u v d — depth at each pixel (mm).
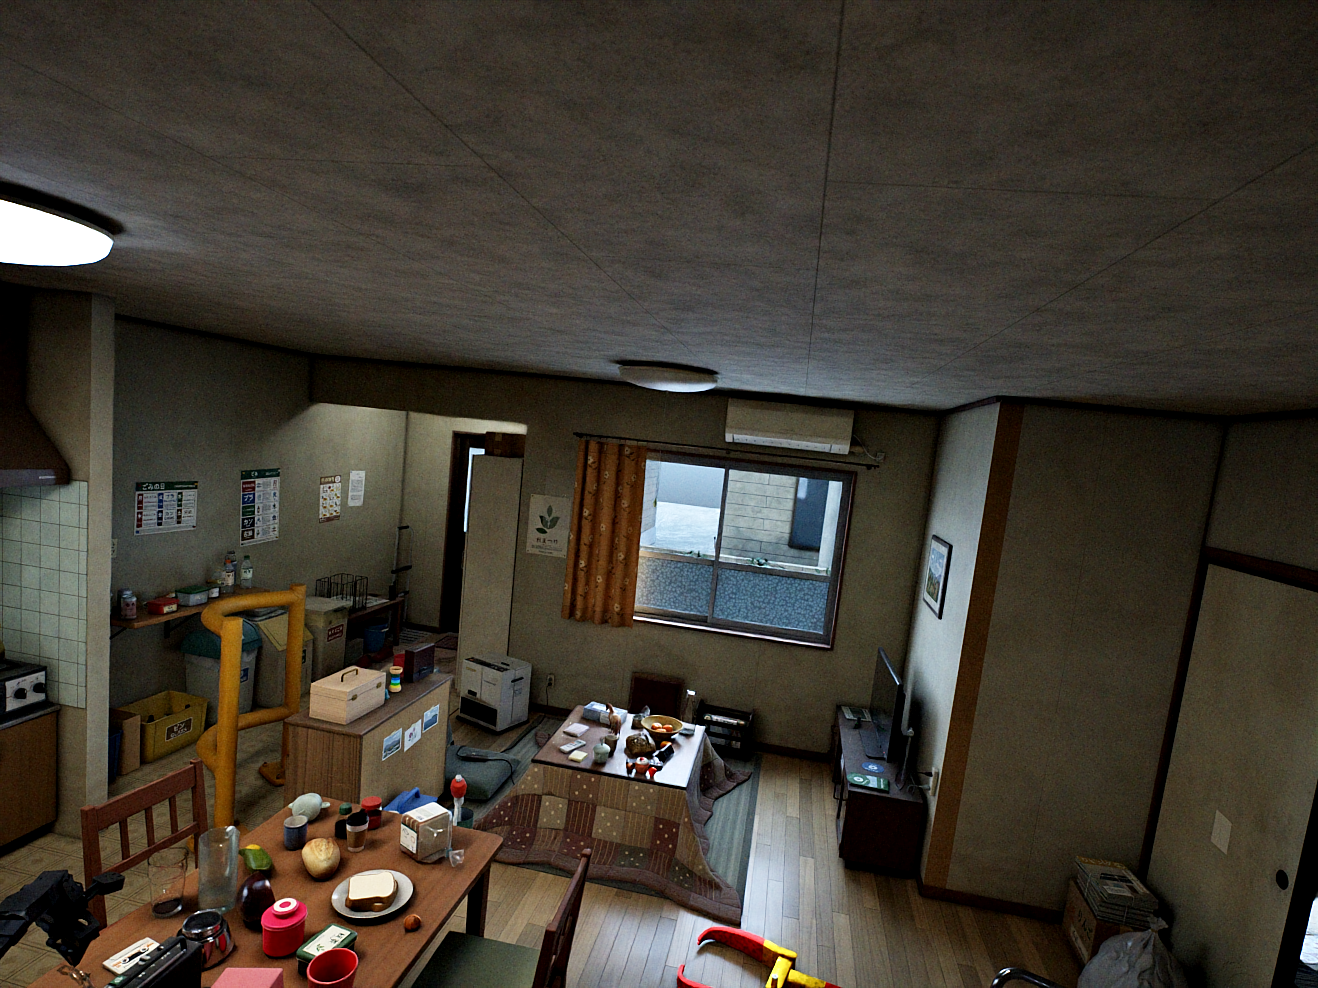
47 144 1078
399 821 2372
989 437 3274
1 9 682
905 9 542
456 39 654
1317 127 647
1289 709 2468
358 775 2956
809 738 4846
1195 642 3070
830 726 4813
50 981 1595
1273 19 508
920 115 705
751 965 2853
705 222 1129
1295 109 622
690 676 4954
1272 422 2727
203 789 2440
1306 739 2374
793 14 564
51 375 2970
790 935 3057
